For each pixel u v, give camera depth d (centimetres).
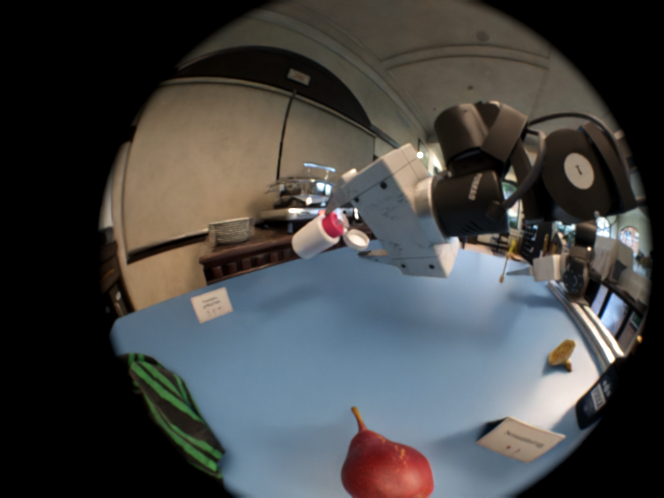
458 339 23.0
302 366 16.9
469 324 26.6
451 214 10.8
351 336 24.1
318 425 9.4
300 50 47.1
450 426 9.0
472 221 9.9
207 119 33.4
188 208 47.8
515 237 419.2
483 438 5.7
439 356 19.9
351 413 11.5
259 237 59.4
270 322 24.1
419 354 20.7
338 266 54.8
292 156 103.3
